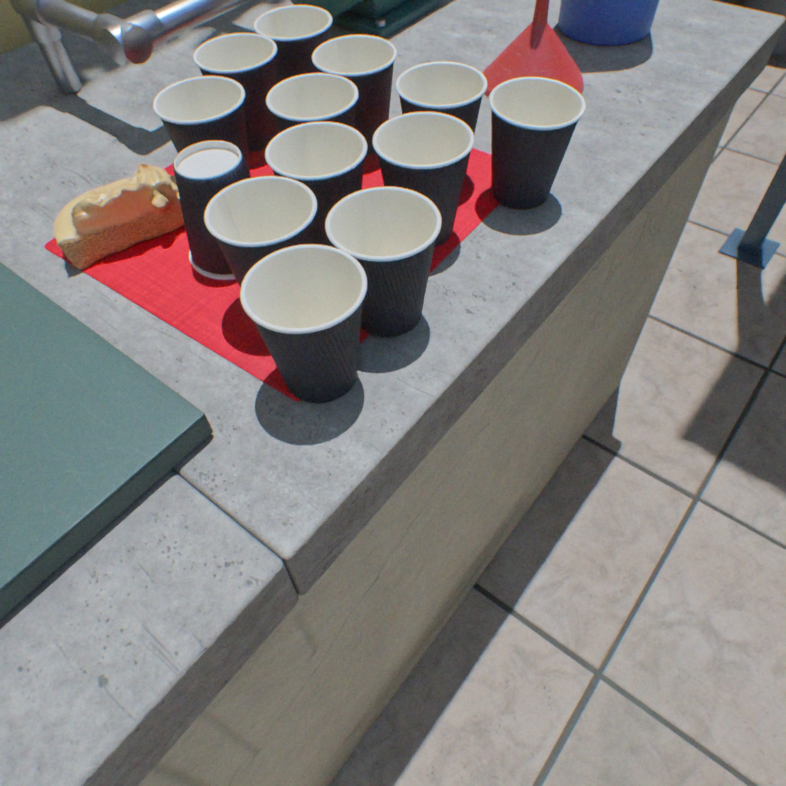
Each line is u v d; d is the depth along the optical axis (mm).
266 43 613
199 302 515
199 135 532
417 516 612
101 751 318
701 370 1403
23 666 344
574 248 543
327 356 398
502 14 835
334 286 431
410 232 468
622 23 743
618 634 1063
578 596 1103
